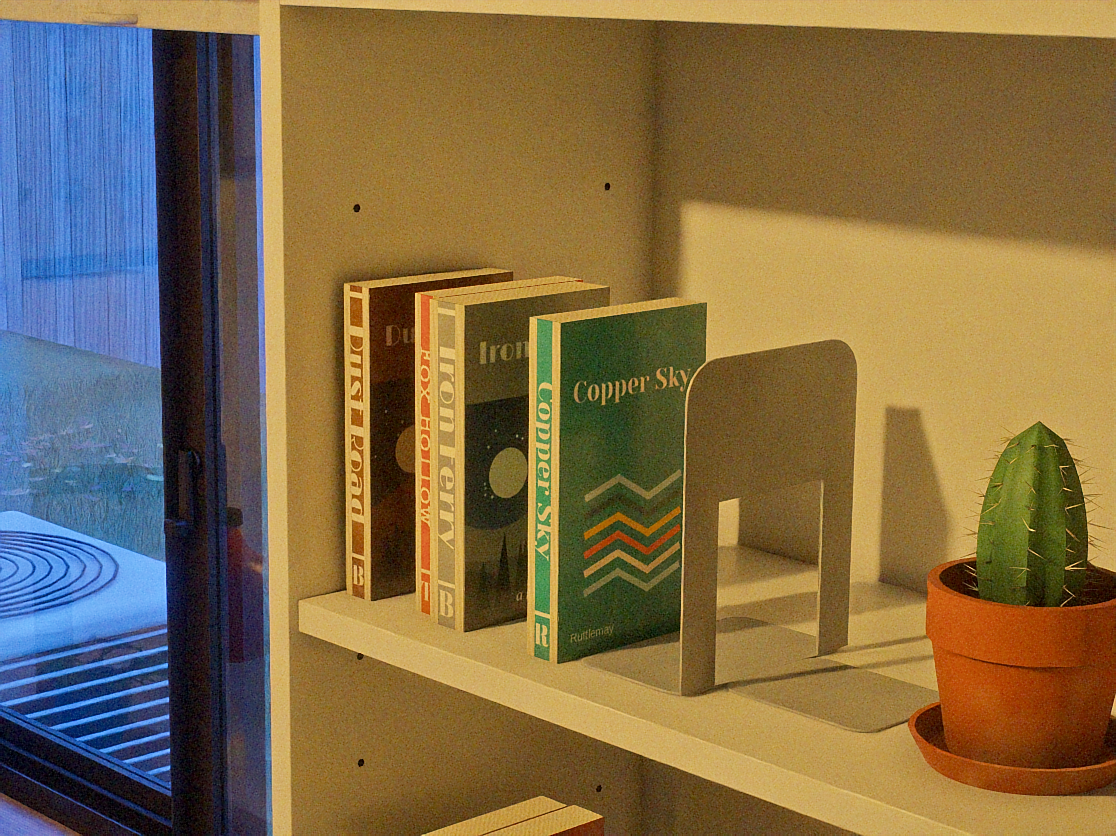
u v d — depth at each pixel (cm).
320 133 123.7
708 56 137.0
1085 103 118.3
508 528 122.7
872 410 131.3
